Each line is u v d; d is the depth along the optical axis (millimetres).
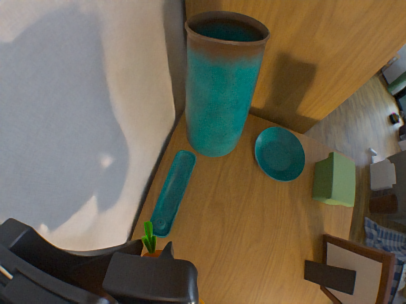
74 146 89
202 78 113
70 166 89
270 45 148
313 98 193
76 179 98
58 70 55
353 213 904
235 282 197
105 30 70
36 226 62
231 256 212
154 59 145
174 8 125
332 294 134
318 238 210
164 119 240
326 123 1182
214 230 226
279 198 238
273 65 176
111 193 155
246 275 200
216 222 230
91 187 119
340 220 215
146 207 239
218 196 243
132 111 149
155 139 233
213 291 193
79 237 110
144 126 185
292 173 234
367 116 1229
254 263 206
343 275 120
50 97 57
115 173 154
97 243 142
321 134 1145
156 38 129
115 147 141
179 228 229
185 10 147
